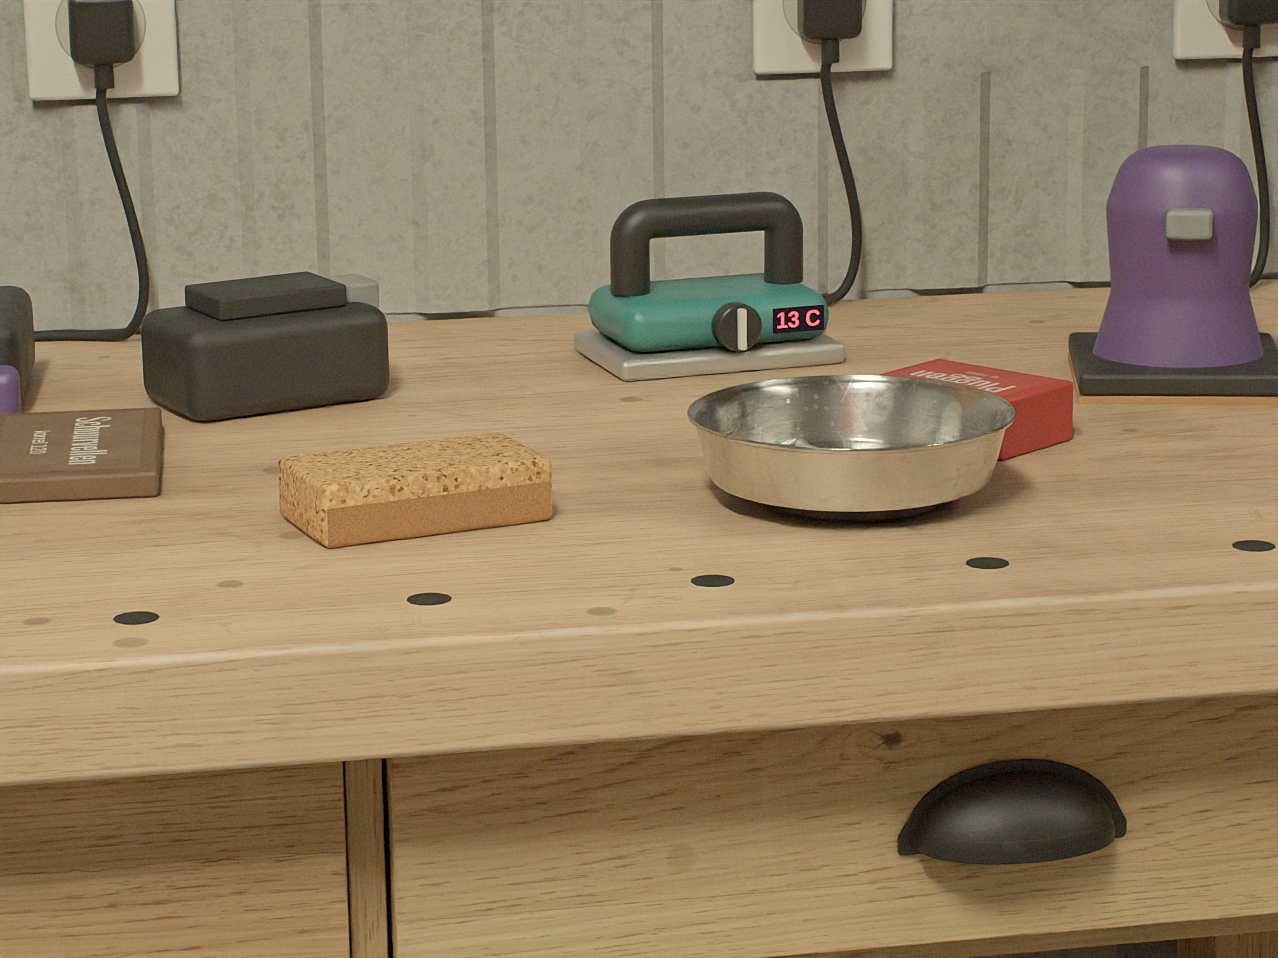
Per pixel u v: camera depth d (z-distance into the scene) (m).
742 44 1.907
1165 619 1.342
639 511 1.471
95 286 1.862
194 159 1.861
